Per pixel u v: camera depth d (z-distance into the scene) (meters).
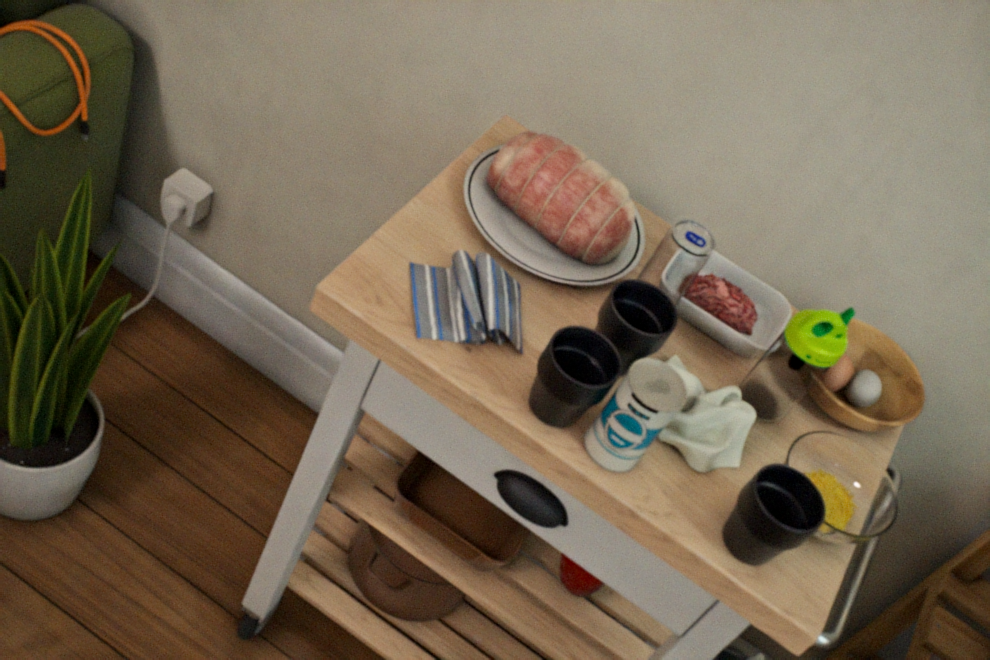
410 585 1.840
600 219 1.474
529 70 1.697
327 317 1.387
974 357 1.613
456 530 1.725
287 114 1.971
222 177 2.134
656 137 1.658
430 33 1.743
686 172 1.667
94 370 1.802
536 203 1.491
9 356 1.764
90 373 1.820
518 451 1.358
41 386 1.770
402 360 1.366
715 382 1.487
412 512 1.661
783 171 1.594
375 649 1.892
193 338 2.361
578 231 1.478
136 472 2.139
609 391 1.417
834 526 1.375
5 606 1.917
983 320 1.576
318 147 1.979
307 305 2.218
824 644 1.389
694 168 1.657
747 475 1.408
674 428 1.397
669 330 1.374
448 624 1.967
